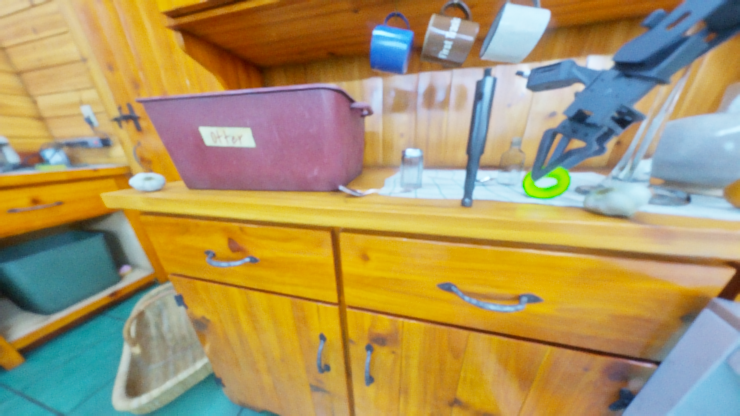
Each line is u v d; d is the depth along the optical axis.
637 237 0.195
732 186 0.216
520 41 0.338
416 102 0.647
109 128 1.047
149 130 0.959
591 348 0.264
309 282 0.350
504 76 0.571
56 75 1.005
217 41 0.535
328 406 0.490
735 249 0.180
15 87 1.065
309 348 0.422
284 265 0.350
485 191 0.333
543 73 0.256
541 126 0.591
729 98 0.365
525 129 0.603
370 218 0.259
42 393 0.726
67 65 0.965
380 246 0.288
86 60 0.903
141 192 0.389
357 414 0.470
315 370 0.447
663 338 0.237
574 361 0.277
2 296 1.053
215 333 0.498
